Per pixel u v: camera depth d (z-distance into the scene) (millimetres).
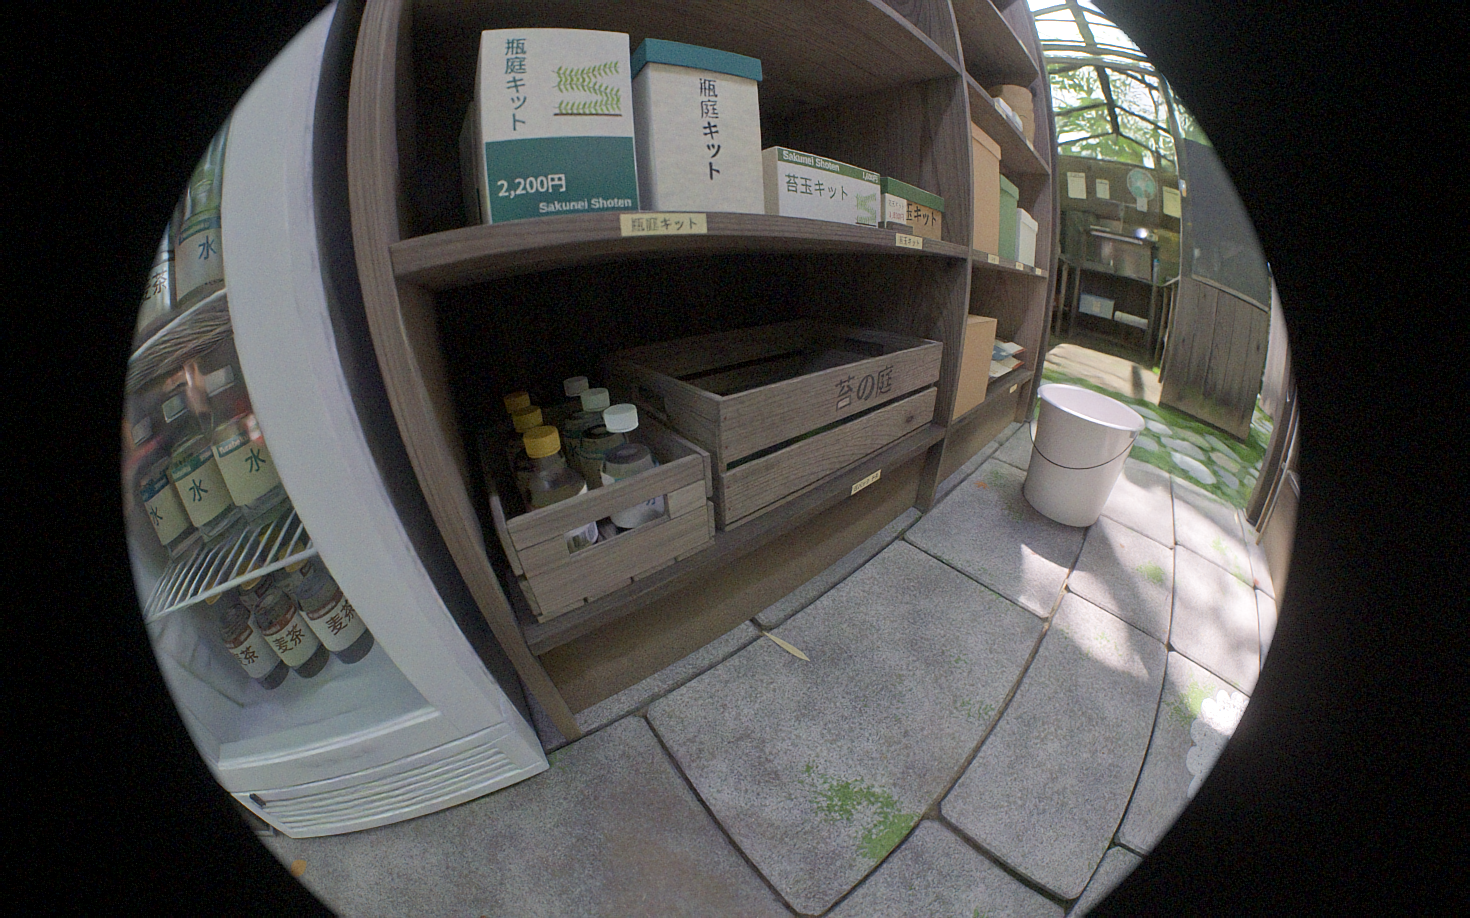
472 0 203
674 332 835
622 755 402
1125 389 1569
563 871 265
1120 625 432
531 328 667
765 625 589
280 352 134
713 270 837
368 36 95
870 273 750
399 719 243
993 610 539
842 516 644
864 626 559
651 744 416
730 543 462
